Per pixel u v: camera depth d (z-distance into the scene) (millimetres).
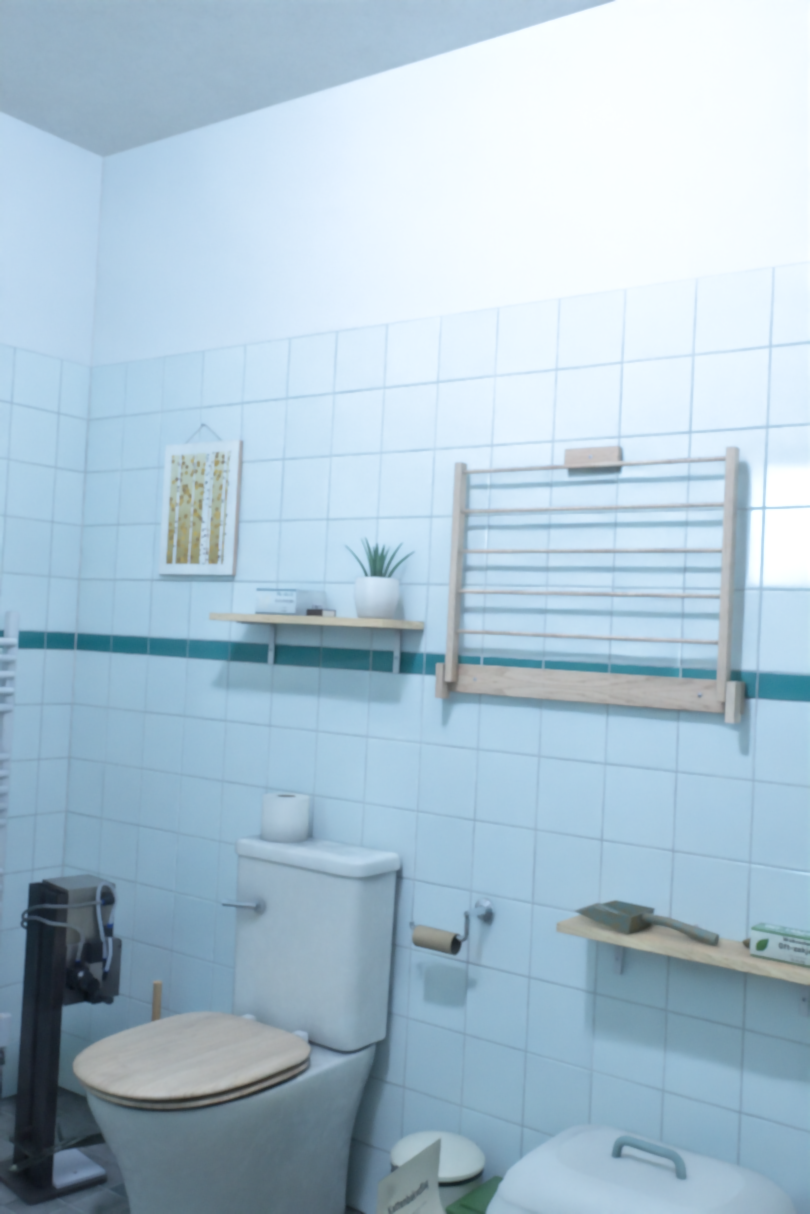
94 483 3302
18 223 3137
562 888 2378
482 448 2546
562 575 2415
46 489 3224
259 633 2902
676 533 2273
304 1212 2459
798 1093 2083
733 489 2160
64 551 3276
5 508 3123
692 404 2269
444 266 2633
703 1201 1876
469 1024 2489
